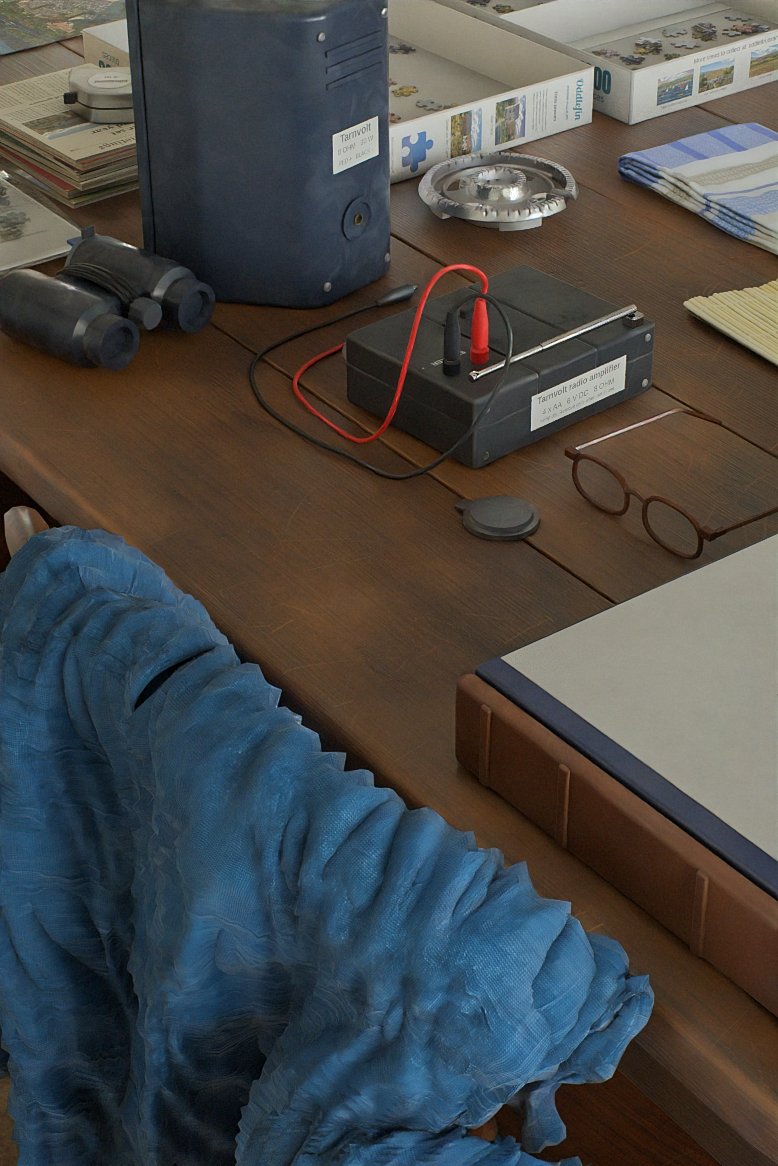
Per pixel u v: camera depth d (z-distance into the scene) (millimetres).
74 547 1147
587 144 1901
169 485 1413
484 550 1344
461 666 1240
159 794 1059
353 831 991
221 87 1541
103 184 1804
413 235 1741
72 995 1180
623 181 1831
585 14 2109
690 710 1104
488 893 983
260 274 1616
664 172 1788
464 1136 1031
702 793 1047
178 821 1043
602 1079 1003
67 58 2096
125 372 1547
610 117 1954
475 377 1387
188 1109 1147
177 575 1324
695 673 1131
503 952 972
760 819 1031
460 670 1237
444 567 1328
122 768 1120
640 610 1181
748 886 992
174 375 1542
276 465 1434
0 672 1126
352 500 1396
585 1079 1009
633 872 1054
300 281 1613
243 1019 1110
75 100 1855
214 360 1561
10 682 1119
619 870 1064
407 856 976
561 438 1462
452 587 1309
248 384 1530
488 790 1145
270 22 1507
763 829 1024
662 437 1462
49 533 1170
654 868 1038
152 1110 1136
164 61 1551
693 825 1029
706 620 1172
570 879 1085
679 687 1121
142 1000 1178
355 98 1567
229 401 1509
